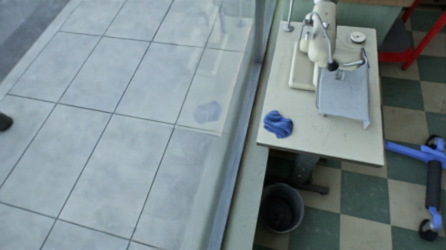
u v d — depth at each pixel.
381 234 1.518
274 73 1.253
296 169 1.375
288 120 1.080
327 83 1.050
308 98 1.161
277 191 1.553
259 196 1.094
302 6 1.406
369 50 1.271
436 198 1.477
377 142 1.024
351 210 1.600
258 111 1.311
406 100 1.959
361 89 1.019
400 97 1.977
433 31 1.740
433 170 1.563
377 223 1.550
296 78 1.164
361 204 1.613
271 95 1.188
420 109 1.910
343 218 1.581
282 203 1.655
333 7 1.032
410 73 2.082
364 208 1.599
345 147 1.026
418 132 1.819
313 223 1.583
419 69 2.094
